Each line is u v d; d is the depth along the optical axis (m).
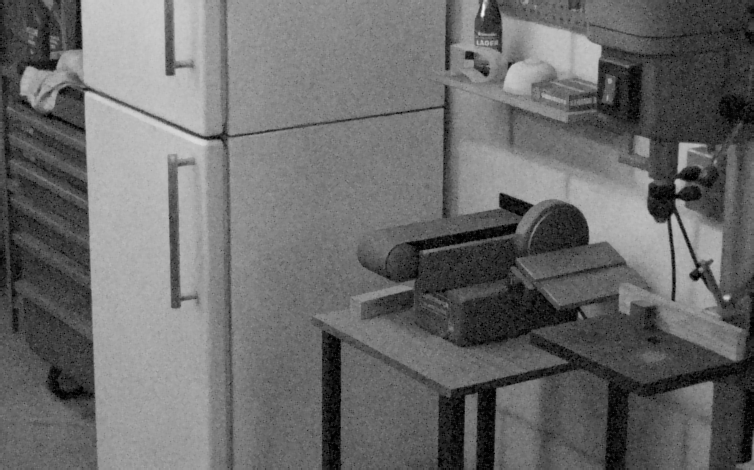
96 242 4.731
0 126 6.077
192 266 4.314
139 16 4.351
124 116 4.493
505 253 3.965
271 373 4.422
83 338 5.284
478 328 3.903
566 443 4.351
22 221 5.527
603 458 4.246
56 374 5.667
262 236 4.320
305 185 4.348
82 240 5.106
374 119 4.405
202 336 4.323
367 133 4.404
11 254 6.207
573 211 3.979
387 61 4.386
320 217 4.390
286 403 4.464
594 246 4.008
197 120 4.190
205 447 4.393
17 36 6.642
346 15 4.298
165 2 4.101
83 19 4.603
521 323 3.960
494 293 3.907
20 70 5.428
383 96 4.403
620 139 4.038
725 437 3.471
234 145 4.226
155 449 4.621
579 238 4.005
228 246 4.295
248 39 4.181
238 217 4.275
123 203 4.568
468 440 4.681
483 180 4.470
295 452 4.511
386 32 4.365
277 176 4.303
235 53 4.172
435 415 4.707
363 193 4.437
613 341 3.339
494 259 3.954
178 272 4.268
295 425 4.492
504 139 4.378
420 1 4.394
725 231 3.386
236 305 4.327
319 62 4.290
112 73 4.513
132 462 4.744
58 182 5.230
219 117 4.189
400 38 4.389
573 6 4.042
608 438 3.981
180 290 4.285
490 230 3.962
